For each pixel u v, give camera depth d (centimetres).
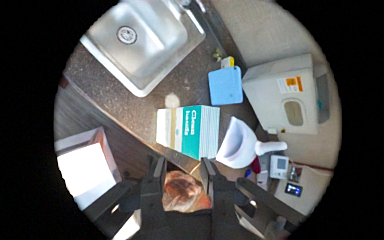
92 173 34.5
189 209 73.4
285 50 42.9
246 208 9.1
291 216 6.0
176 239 5.1
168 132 32.4
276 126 61.8
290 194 86.9
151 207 6.2
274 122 60.4
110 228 6.2
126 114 33.2
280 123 58.6
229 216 5.8
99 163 35.8
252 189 8.6
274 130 63.7
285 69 40.8
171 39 48.3
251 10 38.3
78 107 88.7
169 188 65.6
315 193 75.6
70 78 24.4
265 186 80.4
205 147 23.2
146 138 36.9
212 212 6.5
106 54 28.8
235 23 45.2
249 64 56.6
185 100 44.6
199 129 22.4
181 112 27.5
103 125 101.2
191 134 24.3
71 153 30.9
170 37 47.8
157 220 5.4
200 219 6.3
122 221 7.3
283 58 45.8
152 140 38.1
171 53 40.3
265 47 46.5
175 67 41.5
